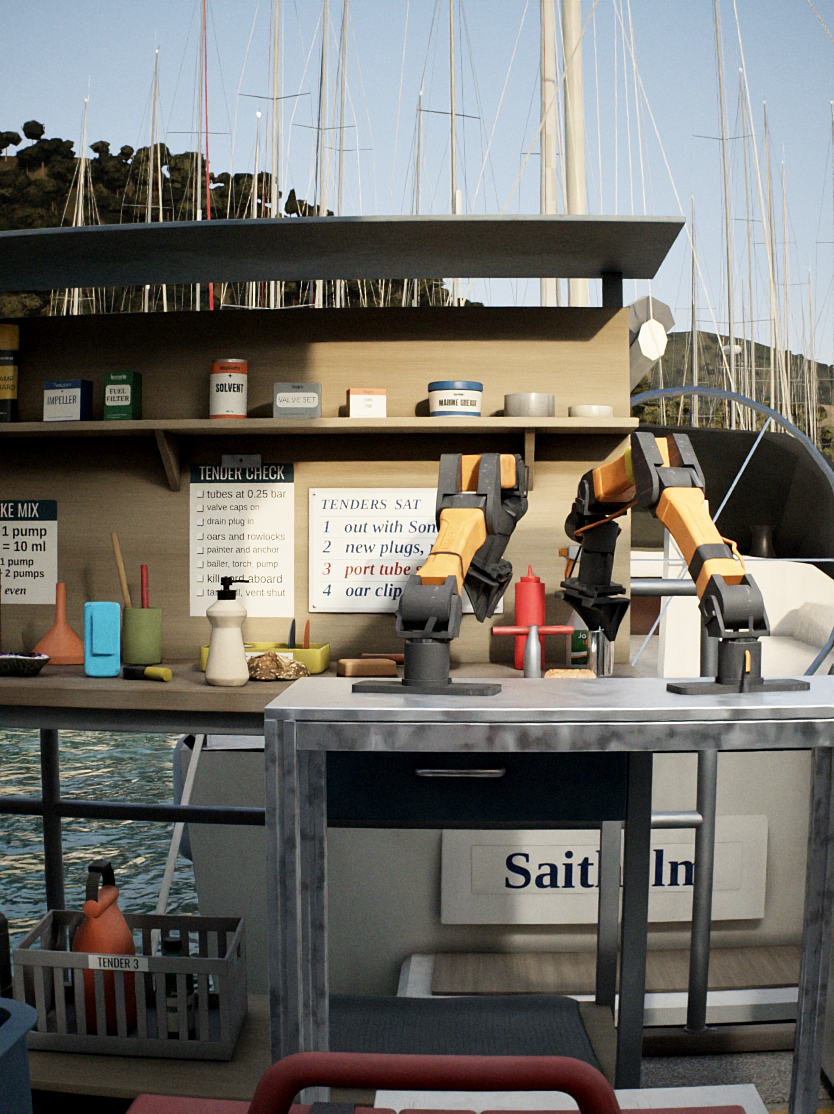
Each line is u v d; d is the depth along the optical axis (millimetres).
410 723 1782
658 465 2161
